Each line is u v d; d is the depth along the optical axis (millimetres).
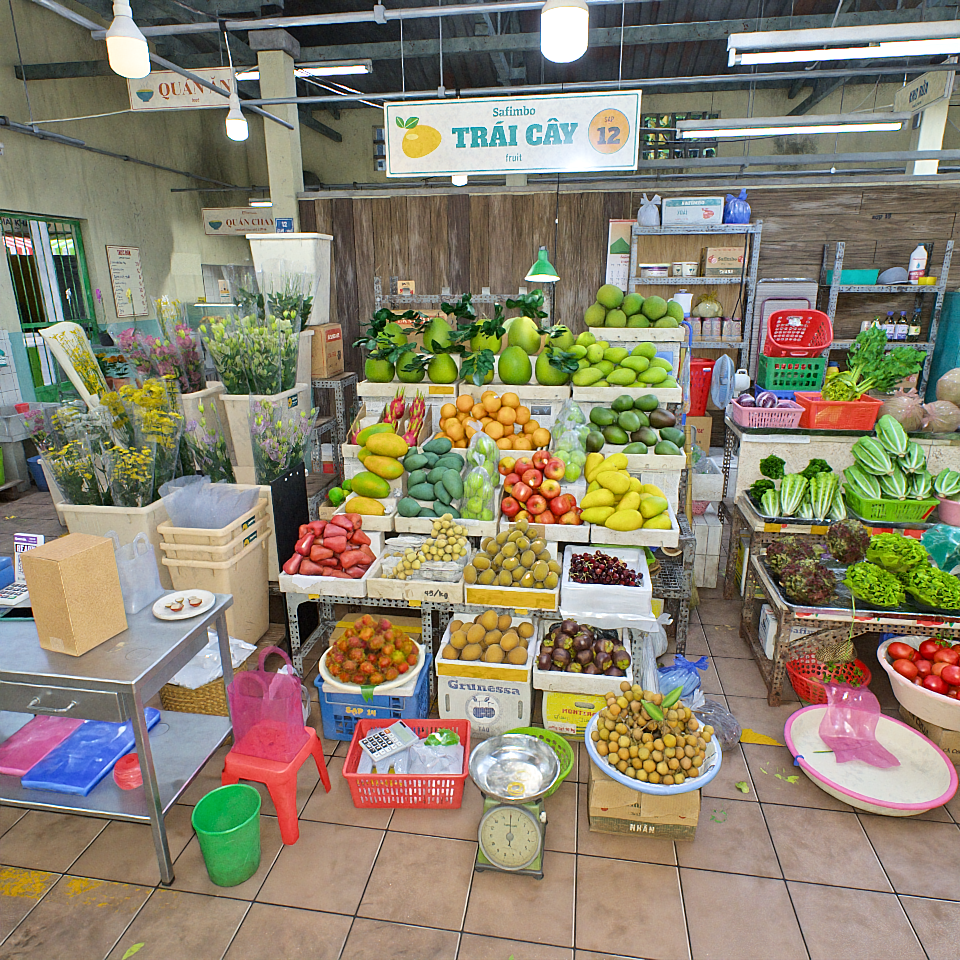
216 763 2390
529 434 3197
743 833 2072
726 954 1702
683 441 3048
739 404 3381
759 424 3267
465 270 5094
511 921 1794
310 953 1710
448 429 3151
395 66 8412
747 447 3292
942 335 4510
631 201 4781
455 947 1725
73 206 6553
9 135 5805
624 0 2613
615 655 2364
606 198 4790
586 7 1641
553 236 4922
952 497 2946
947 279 4599
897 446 2934
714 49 7884
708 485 3578
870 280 4445
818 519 2914
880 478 3011
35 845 2046
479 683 2443
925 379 4526
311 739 2146
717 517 3722
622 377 3194
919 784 2264
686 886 1893
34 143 6068
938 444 3142
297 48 4958
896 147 8486
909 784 2265
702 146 8861
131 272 7399
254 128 9661
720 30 4927
